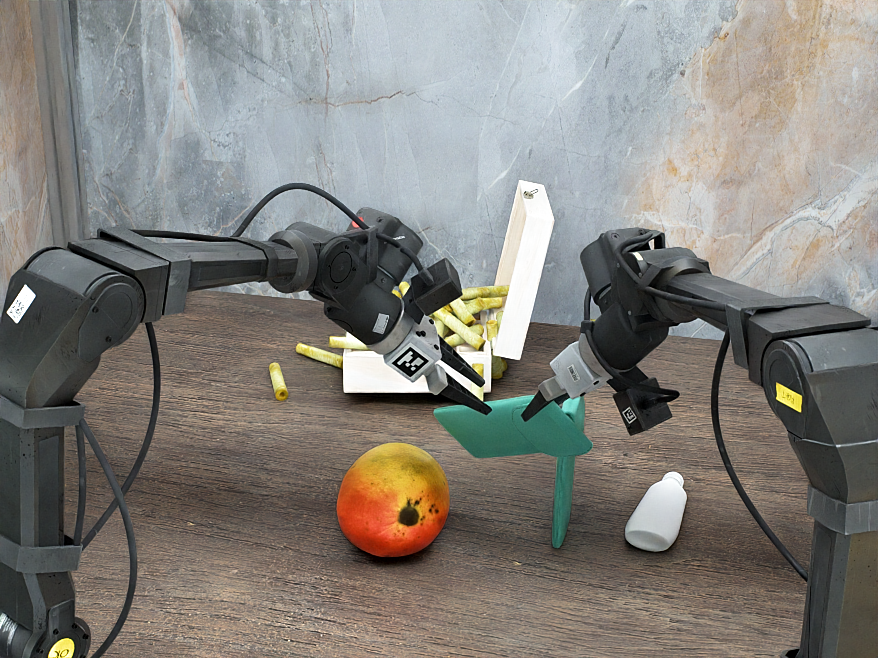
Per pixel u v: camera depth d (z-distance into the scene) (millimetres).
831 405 1001
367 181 2055
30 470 1120
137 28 2013
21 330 1109
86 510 1660
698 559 1603
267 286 2156
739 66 1894
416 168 2033
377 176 2049
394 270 1398
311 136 2039
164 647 1452
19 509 1132
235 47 2000
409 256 1379
